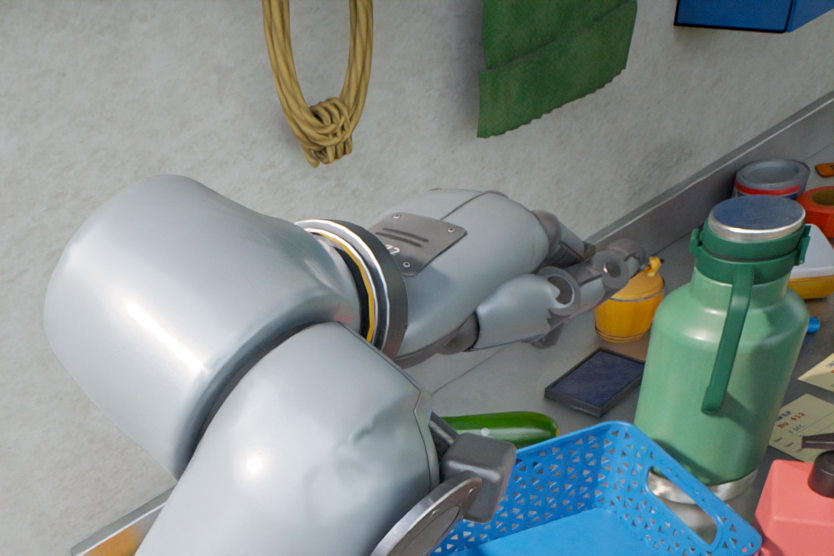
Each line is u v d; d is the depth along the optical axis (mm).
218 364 218
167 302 225
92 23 670
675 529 801
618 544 862
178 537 235
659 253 1227
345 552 216
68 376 822
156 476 950
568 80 883
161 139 750
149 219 234
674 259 1208
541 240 335
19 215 716
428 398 228
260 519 216
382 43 822
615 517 888
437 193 353
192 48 724
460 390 1106
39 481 867
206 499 226
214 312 221
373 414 210
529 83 857
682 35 1048
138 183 243
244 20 736
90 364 245
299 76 792
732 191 1252
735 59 1128
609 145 1079
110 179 744
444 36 857
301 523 213
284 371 217
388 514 214
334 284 259
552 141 1019
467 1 851
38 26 650
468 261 318
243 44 746
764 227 705
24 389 804
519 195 1036
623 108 1058
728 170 1219
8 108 668
